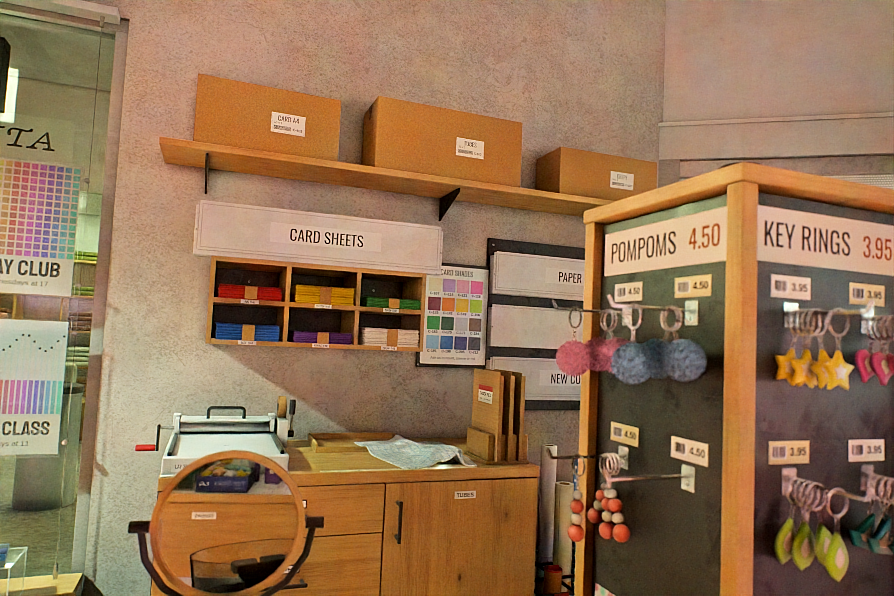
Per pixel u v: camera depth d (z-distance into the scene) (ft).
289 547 2.475
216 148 6.992
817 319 2.178
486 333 8.922
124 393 7.327
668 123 10.198
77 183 7.119
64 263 7.038
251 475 2.453
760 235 2.201
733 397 2.098
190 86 7.733
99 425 7.222
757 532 2.139
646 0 10.270
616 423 2.764
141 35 7.563
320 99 7.500
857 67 9.577
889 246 2.433
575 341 2.632
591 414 2.899
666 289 2.518
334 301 7.220
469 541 6.652
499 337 8.850
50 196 7.019
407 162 7.824
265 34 8.082
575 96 9.704
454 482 6.622
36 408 6.882
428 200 8.771
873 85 9.501
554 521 8.359
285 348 7.995
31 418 6.862
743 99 9.977
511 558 6.815
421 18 8.856
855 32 9.621
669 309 2.328
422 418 8.598
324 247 7.308
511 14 9.370
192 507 2.394
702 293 2.327
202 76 6.995
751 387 2.094
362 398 8.317
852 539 2.251
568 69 9.681
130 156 7.462
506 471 6.856
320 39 8.333
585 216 3.006
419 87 8.799
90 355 7.279
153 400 7.432
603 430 2.854
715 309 2.264
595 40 9.881
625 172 9.004
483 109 9.136
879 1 9.565
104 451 7.228
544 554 8.681
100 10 7.196
